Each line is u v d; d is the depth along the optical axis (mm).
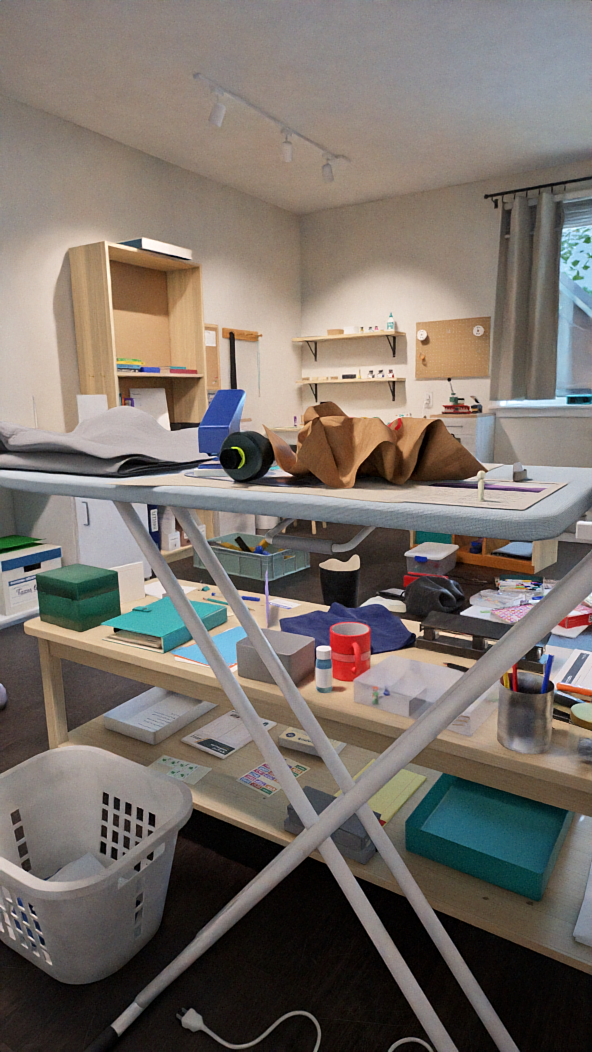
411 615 2995
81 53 2805
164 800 1299
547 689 1034
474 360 4799
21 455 886
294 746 1645
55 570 1648
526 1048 1009
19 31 2629
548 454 4661
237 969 1157
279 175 4396
